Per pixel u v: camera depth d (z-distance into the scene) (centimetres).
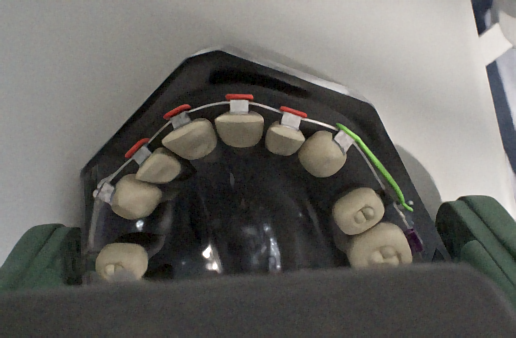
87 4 12.9
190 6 12.9
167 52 13.2
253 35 13.0
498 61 101.6
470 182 13.8
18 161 13.8
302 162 10.7
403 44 13.1
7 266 10.9
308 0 12.9
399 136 13.6
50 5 12.9
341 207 10.5
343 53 13.1
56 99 13.4
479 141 13.6
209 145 10.7
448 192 13.9
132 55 13.2
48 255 11.3
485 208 11.7
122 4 12.9
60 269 11.4
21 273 10.6
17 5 13.0
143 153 10.4
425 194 13.9
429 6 12.9
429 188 13.8
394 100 13.4
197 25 13.0
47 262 11.0
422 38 13.0
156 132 10.5
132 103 13.4
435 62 13.1
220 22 13.0
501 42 87.7
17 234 14.2
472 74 13.2
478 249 10.4
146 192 10.7
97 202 10.8
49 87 13.4
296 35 13.0
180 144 10.3
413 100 13.4
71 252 12.2
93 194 10.6
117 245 11.0
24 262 11.0
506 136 104.7
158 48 13.1
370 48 13.1
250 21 13.0
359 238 10.7
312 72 13.2
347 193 10.9
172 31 13.0
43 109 13.5
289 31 13.0
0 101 13.5
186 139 10.2
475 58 13.1
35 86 13.4
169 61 13.2
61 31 13.1
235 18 13.0
